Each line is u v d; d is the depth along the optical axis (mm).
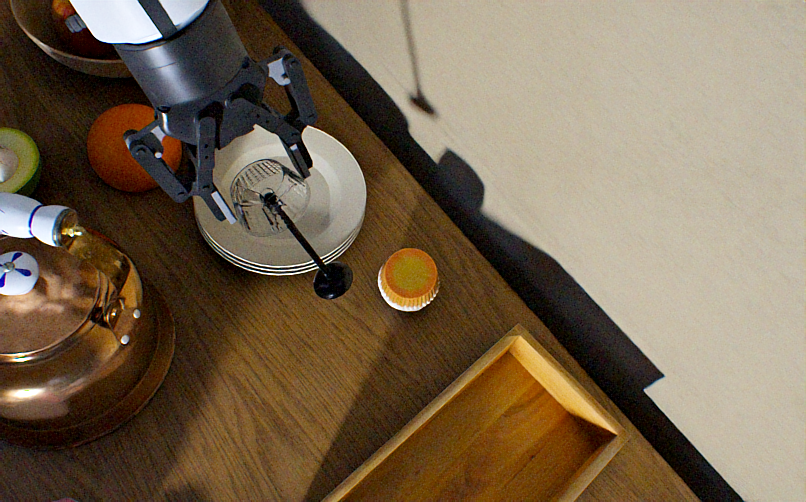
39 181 743
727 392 629
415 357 706
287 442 645
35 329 530
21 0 784
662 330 659
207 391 657
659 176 564
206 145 487
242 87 480
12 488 592
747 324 568
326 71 962
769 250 514
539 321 748
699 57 480
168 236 733
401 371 696
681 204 560
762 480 651
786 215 487
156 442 628
